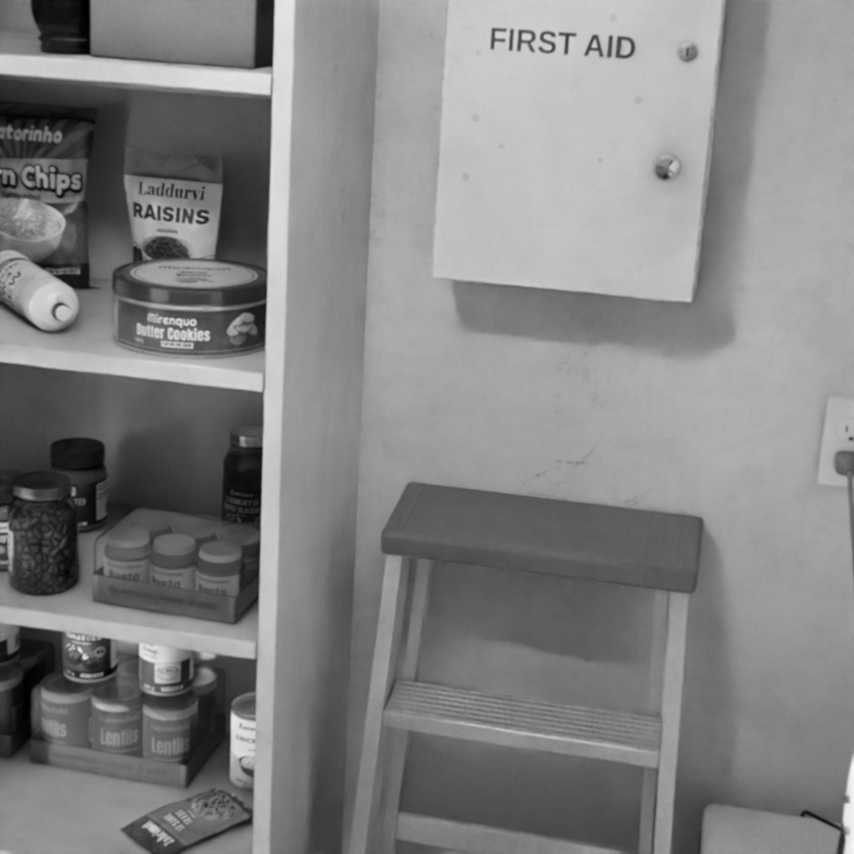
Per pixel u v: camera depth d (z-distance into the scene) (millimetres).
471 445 2083
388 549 1968
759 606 2058
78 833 1996
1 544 1940
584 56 1792
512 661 2153
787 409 1982
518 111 1824
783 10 1858
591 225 1841
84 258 2038
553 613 2122
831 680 2064
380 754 2028
